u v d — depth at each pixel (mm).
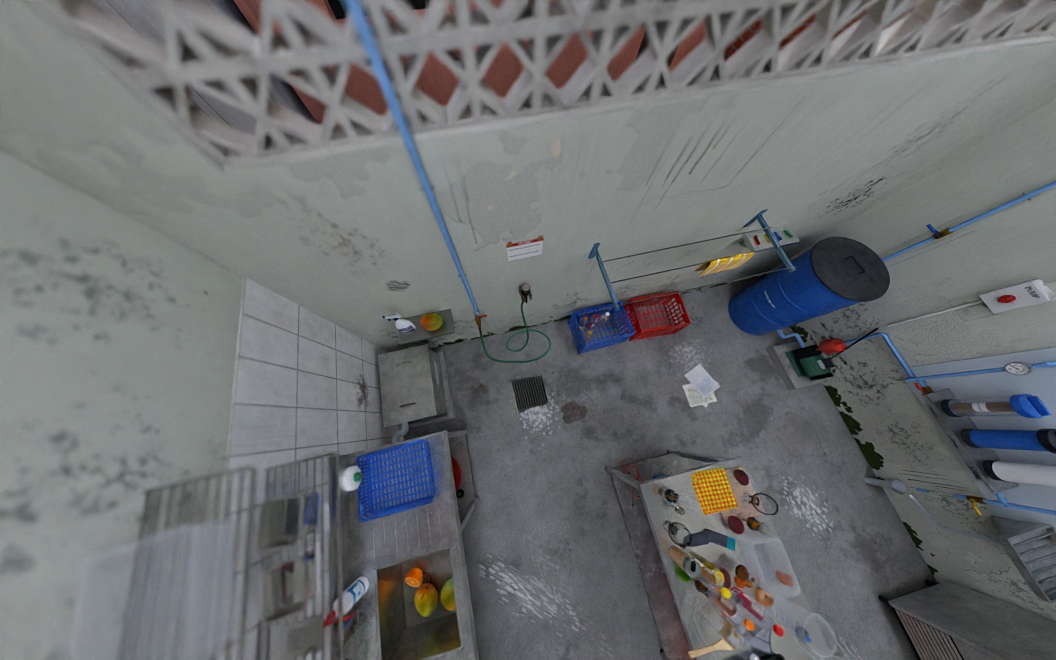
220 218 908
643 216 1440
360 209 1000
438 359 2447
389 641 1369
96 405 688
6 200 623
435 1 618
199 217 888
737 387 2551
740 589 1422
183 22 543
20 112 583
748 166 1266
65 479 619
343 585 1324
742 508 1534
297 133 765
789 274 2152
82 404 667
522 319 2475
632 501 2068
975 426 1745
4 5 464
